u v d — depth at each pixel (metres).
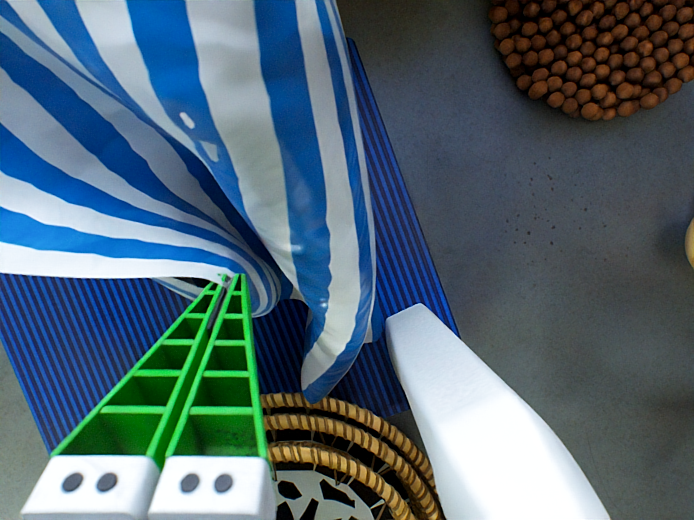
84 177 0.216
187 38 0.121
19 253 0.167
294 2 0.131
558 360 0.372
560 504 0.126
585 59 0.338
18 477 0.377
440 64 0.358
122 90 0.148
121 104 0.206
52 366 0.369
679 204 0.365
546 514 0.125
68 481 0.100
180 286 0.197
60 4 0.128
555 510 0.125
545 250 0.367
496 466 0.141
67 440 0.109
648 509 0.380
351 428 0.321
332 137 0.168
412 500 0.352
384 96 0.360
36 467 0.376
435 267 0.365
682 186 0.365
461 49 0.358
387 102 0.360
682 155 0.363
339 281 0.211
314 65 0.148
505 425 0.151
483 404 0.164
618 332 0.371
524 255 0.367
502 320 0.370
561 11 0.335
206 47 0.122
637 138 0.362
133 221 0.204
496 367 0.373
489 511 0.131
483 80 0.359
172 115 0.138
